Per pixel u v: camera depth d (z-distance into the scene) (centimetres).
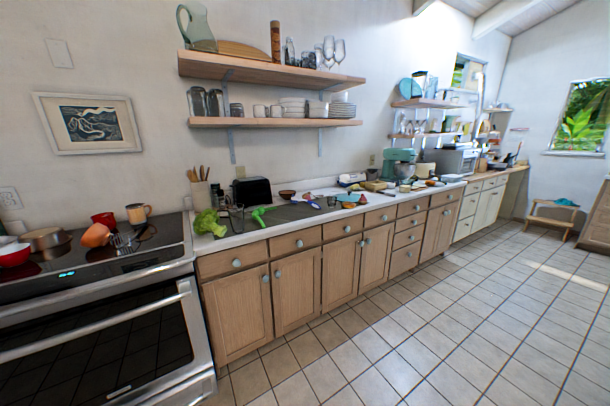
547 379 117.4
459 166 224.3
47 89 99.8
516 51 296.8
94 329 70.4
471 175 242.5
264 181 146.0
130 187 125.5
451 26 229.0
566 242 260.1
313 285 139.0
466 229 253.3
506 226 309.3
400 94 207.6
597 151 250.3
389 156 209.0
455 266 219.6
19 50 92.9
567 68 261.6
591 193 261.8
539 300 172.2
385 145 226.6
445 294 181.6
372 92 198.5
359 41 177.0
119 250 90.6
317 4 151.8
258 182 143.8
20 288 69.1
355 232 148.2
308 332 149.9
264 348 139.4
